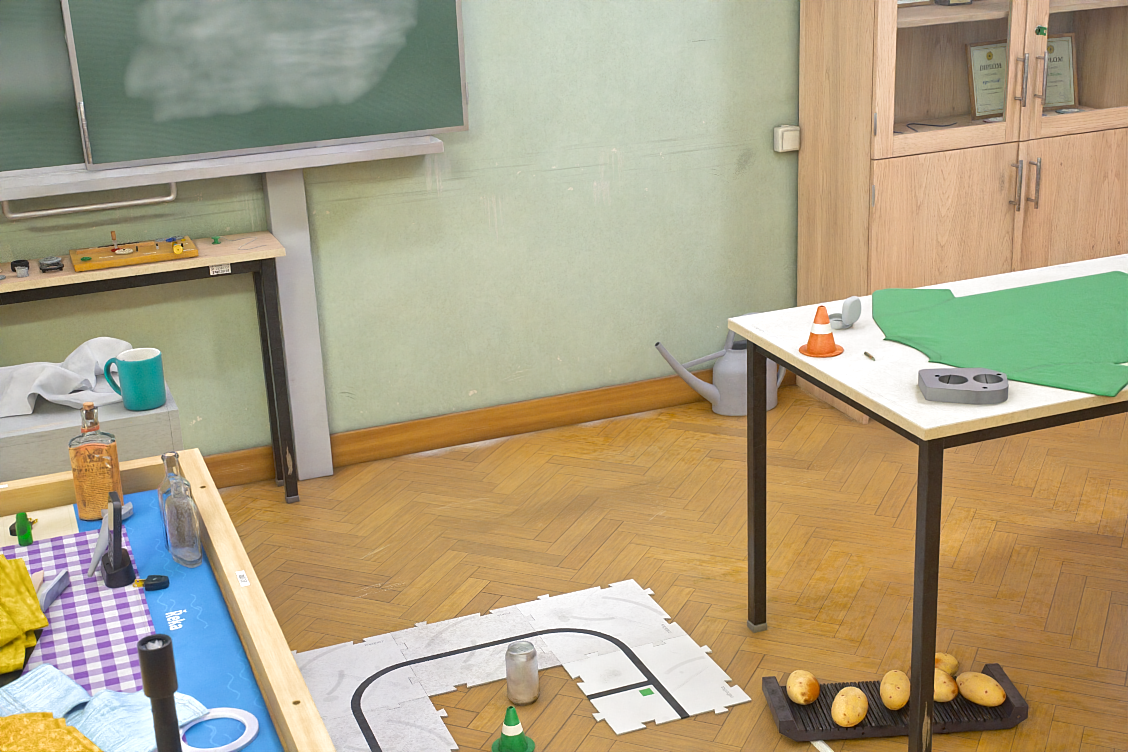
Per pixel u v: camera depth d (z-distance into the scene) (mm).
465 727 3066
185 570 2261
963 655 3254
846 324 3107
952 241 4445
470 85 4227
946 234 4430
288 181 4048
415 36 3998
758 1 4476
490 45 4215
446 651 3350
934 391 2667
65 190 3707
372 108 4012
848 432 4488
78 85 3728
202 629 2085
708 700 3116
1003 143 4416
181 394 4182
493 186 4339
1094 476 4115
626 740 2998
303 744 1729
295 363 4203
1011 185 4464
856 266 4439
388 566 3771
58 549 2351
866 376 2810
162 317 4101
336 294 4261
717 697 3125
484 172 4317
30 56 3697
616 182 4478
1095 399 2671
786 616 3446
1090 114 4493
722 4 4436
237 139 3906
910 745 2822
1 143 3731
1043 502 3970
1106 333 2974
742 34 4488
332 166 4151
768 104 4587
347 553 3851
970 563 3658
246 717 1857
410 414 4452
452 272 4370
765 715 3062
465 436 4519
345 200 4192
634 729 3025
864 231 4368
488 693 3185
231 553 2212
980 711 2999
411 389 4430
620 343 4640
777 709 2973
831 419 4594
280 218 4069
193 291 4111
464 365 4470
